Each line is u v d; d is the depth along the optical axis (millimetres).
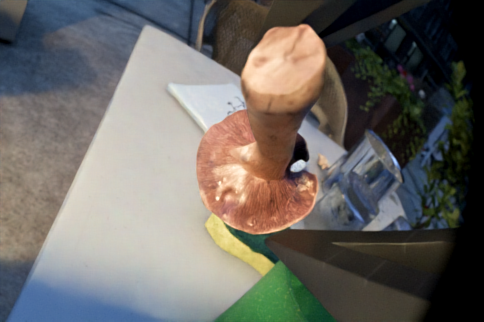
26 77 1676
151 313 245
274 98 56
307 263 62
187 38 2860
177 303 258
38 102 1578
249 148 89
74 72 1850
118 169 347
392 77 2415
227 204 90
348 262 52
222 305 268
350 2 51
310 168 508
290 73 54
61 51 1957
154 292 260
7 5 1653
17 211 1147
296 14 60
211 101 498
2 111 1457
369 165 391
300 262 64
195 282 279
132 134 394
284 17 64
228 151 95
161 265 282
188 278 280
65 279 245
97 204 307
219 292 278
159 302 255
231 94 548
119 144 374
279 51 58
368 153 396
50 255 256
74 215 290
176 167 381
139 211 318
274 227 83
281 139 69
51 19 2199
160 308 251
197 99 485
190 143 423
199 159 97
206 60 637
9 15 1691
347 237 64
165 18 3015
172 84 486
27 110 1515
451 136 1110
